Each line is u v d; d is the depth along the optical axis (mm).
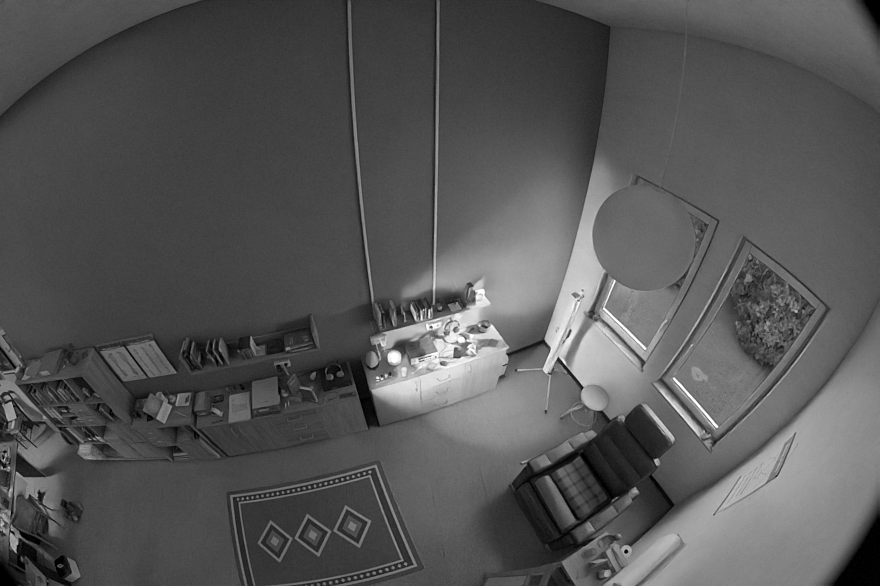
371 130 1864
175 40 1073
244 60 1333
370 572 1835
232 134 1545
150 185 1458
